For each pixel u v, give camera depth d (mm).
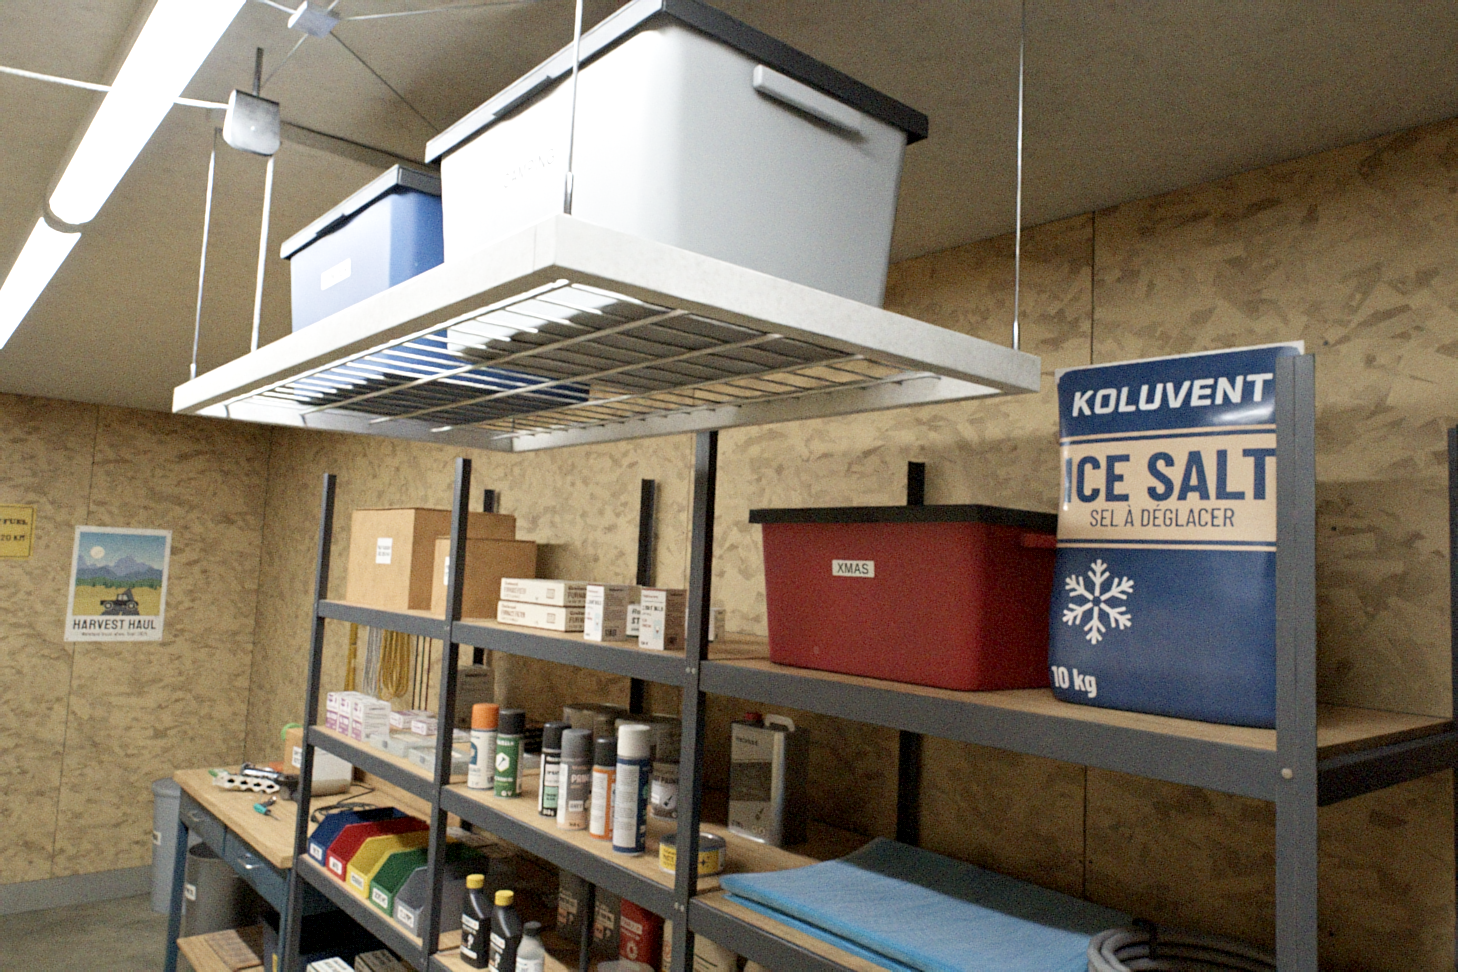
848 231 1047
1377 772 1127
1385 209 1555
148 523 5486
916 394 1221
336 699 3171
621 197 930
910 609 1522
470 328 1162
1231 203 1738
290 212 2166
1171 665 1265
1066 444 1431
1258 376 1263
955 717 1334
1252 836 1619
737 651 1990
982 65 1413
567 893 2583
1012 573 1497
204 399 1479
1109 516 1364
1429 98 1447
